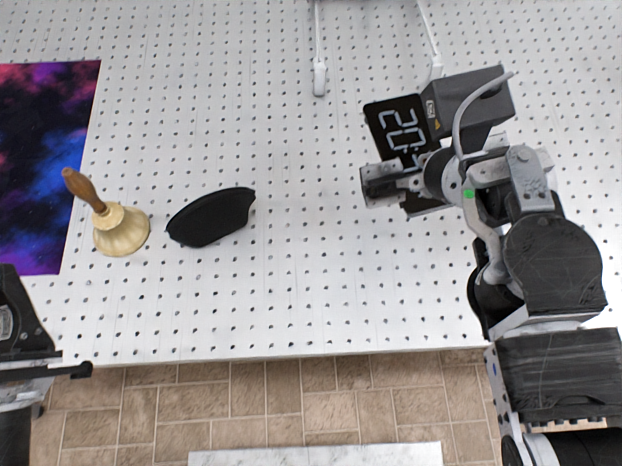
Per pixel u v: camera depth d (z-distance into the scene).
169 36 0.838
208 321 0.614
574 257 0.310
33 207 0.689
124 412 1.283
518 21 0.849
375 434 1.255
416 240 0.662
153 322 0.614
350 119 0.755
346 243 0.661
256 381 1.316
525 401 0.290
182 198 0.694
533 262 0.308
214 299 0.627
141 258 0.653
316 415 1.277
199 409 1.285
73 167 0.718
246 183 0.705
